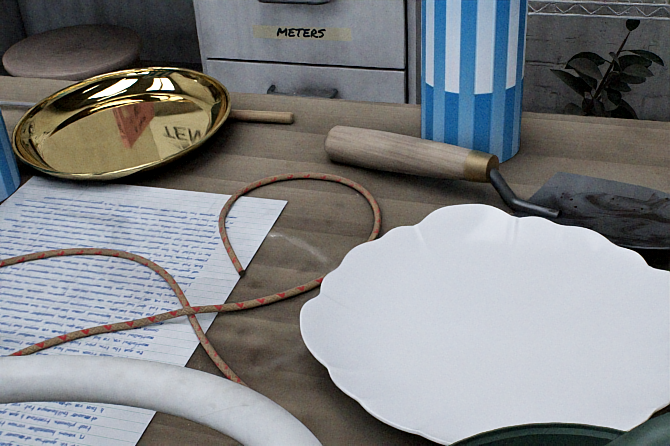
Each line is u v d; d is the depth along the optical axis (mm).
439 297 531
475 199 639
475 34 621
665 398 430
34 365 307
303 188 665
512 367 476
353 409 467
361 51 1720
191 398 291
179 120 756
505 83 646
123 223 635
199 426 463
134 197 665
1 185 666
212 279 571
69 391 306
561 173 632
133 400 303
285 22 1731
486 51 628
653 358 467
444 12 622
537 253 555
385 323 512
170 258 594
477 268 552
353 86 1764
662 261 564
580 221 593
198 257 593
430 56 650
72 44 2111
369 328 506
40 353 518
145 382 301
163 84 805
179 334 526
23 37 2591
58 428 465
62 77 1957
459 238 568
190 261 590
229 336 523
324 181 673
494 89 645
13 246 617
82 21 2526
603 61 1991
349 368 469
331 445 447
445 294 533
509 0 614
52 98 781
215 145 733
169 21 2449
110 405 478
